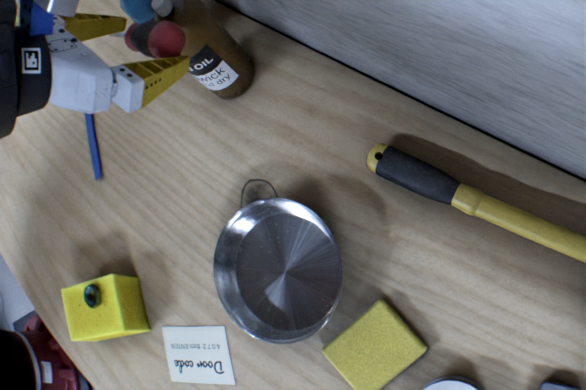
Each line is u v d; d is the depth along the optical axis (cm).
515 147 52.6
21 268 44.2
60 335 41.6
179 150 51.4
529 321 45.7
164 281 45.8
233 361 43.2
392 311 44.7
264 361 43.4
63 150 51.1
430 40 37.8
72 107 22.5
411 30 37.8
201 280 46.2
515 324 45.6
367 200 49.8
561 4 25.3
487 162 51.3
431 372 43.8
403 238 48.5
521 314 45.9
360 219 49.1
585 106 35.1
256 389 42.2
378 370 42.3
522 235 46.3
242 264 45.9
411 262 47.7
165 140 51.9
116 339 42.6
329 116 53.0
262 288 45.1
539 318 45.8
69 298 38.9
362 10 38.8
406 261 47.7
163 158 51.0
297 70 54.9
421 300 46.4
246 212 45.5
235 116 53.0
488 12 29.8
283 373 43.1
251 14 56.7
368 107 53.3
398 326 43.9
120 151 51.2
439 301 46.3
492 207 46.8
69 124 52.5
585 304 46.2
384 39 42.4
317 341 44.6
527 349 44.7
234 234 45.6
